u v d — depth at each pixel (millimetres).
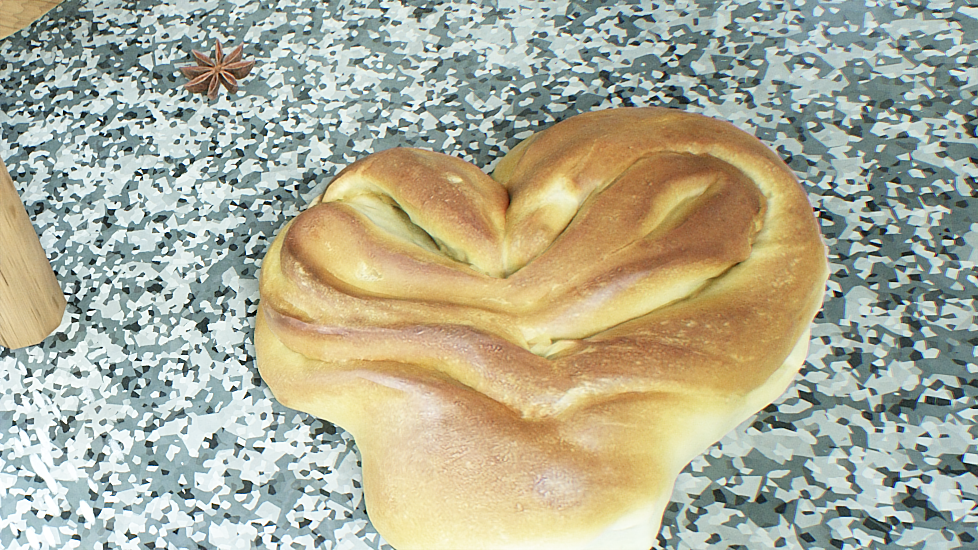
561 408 293
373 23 443
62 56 484
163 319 396
